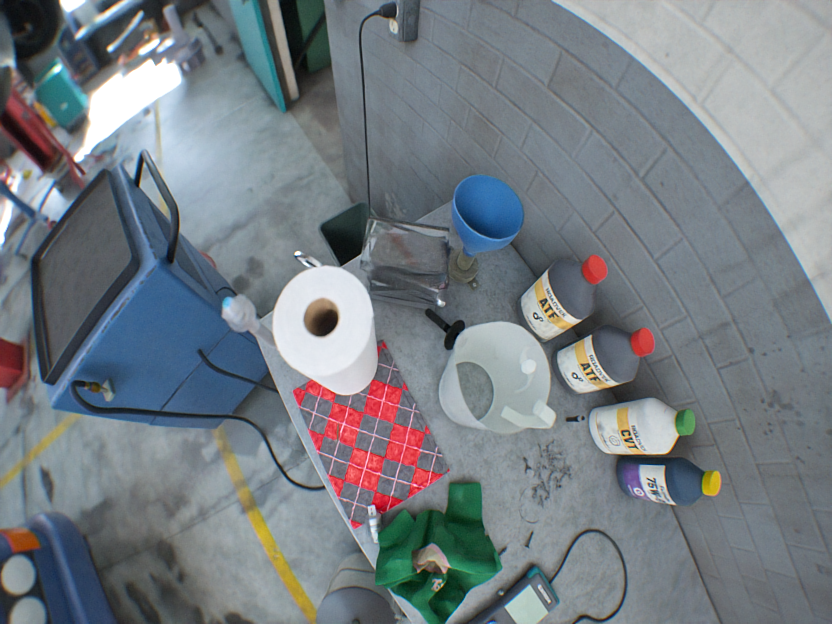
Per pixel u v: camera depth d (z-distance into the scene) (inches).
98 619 17.46
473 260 23.73
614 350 14.39
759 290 7.14
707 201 8.74
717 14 4.39
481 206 19.75
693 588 12.01
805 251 4.54
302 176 74.26
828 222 3.41
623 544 15.32
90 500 41.13
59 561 17.99
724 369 10.06
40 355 15.58
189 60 99.58
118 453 46.74
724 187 7.59
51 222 21.92
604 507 16.79
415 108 28.43
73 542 21.87
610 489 17.28
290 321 12.89
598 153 13.85
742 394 8.95
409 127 31.46
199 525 43.33
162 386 28.29
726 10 4.02
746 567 8.05
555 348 21.77
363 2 24.70
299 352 12.38
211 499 45.64
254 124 83.83
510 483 18.12
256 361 44.70
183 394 32.69
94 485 42.78
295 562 42.28
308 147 78.56
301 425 19.69
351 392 19.39
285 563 42.06
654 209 11.97
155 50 85.48
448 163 28.64
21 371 49.22
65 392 16.07
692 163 8.76
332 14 31.24
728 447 10.17
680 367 13.41
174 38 88.40
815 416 4.62
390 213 50.79
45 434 44.97
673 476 11.81
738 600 8.30
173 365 28.30
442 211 26.49
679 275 11.83
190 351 29.73
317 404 20.12
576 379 18.43
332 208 70.13
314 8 74.96
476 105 20.90
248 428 51.38
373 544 16.71
